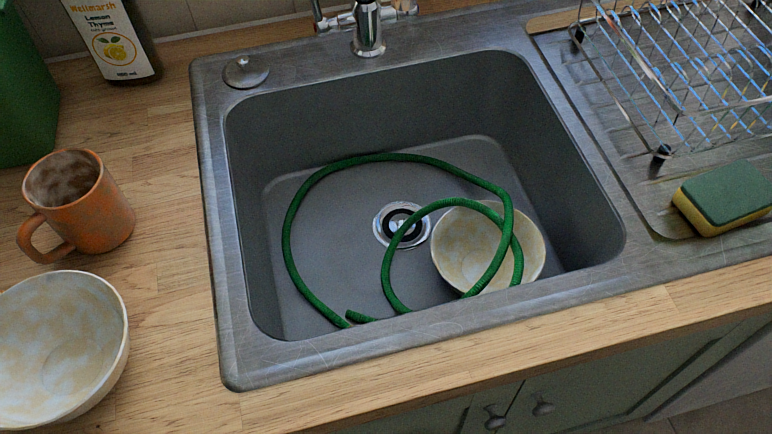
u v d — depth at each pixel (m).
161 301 0.623
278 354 0.585
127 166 0.729
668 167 0.715
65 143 0.753
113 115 0.779
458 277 0.808
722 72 0.770
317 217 0.885
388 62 0.822
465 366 0.576
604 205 0.692
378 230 0.868
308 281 0.824
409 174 0.928
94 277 0.566
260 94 0.797
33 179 0.610
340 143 0.908
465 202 0.797
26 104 0.683
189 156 0.736
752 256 0.635
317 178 0.916
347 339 0.592
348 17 0.783
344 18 0.782
